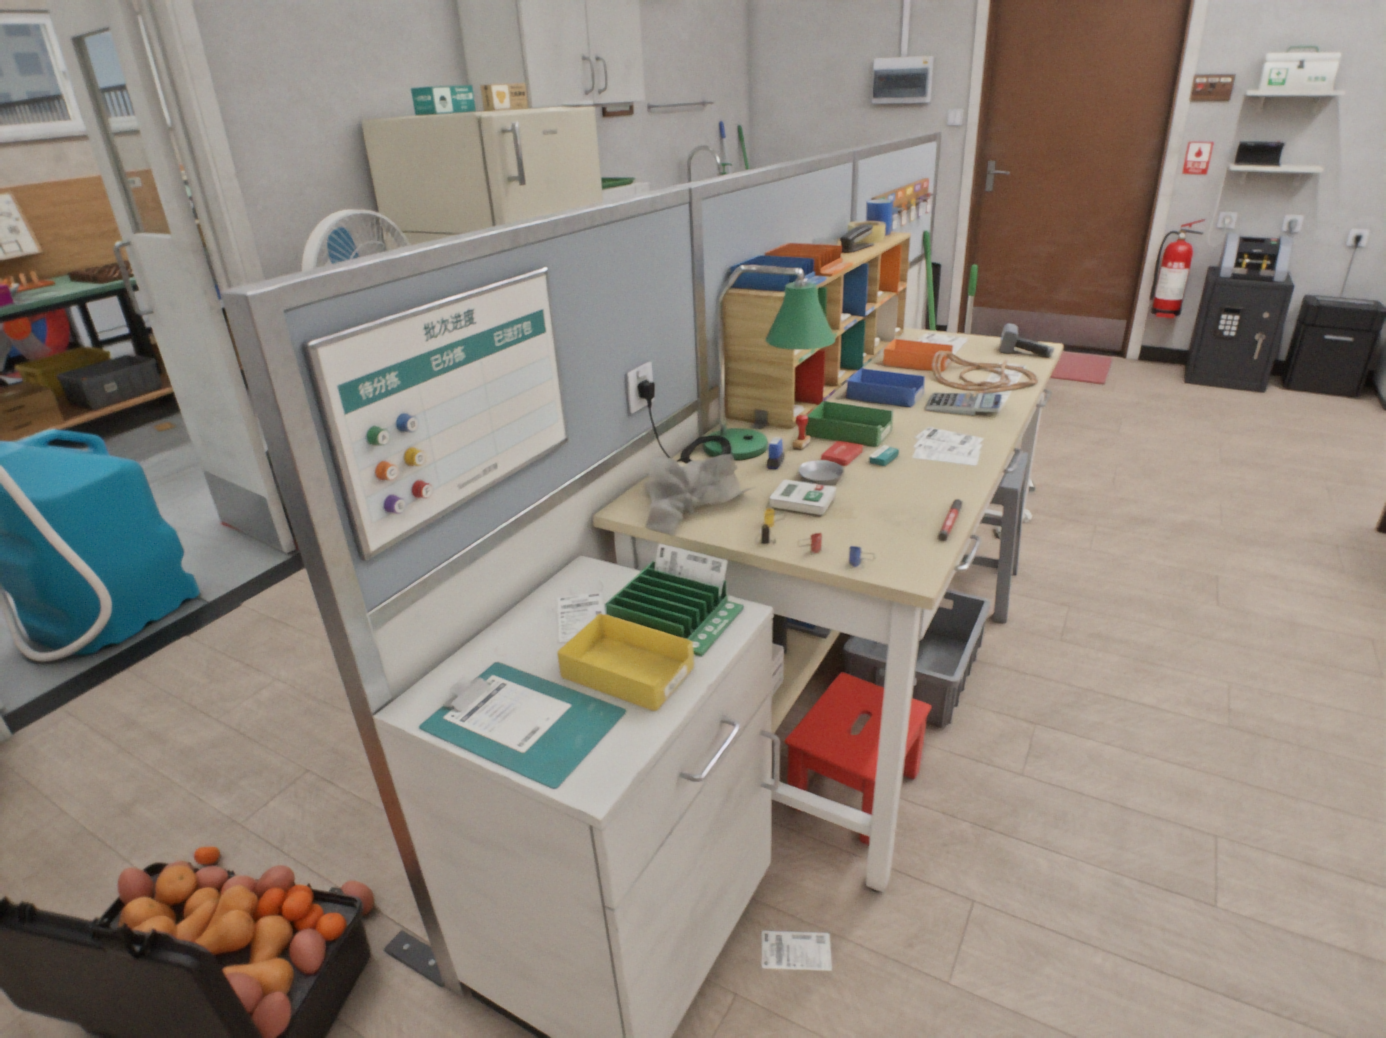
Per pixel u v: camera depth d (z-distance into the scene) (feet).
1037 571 8.776
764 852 5.200
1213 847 5.521
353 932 4.826
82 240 13.773
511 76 9.794
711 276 5.780
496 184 8.290
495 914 4.037
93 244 13.939
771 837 5.809
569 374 4.570
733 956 5.005
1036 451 11.583
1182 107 13.076
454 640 4.183
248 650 8.082
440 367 3.660
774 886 5.444
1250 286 12.771
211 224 7.922
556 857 3.458
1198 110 13.015
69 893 5.543
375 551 3.543
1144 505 10.006
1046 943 4.970
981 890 5.335
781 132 16.595
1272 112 12.537
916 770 6.184
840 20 15.106
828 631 6.841
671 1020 4.324
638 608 4.216
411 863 4.284
